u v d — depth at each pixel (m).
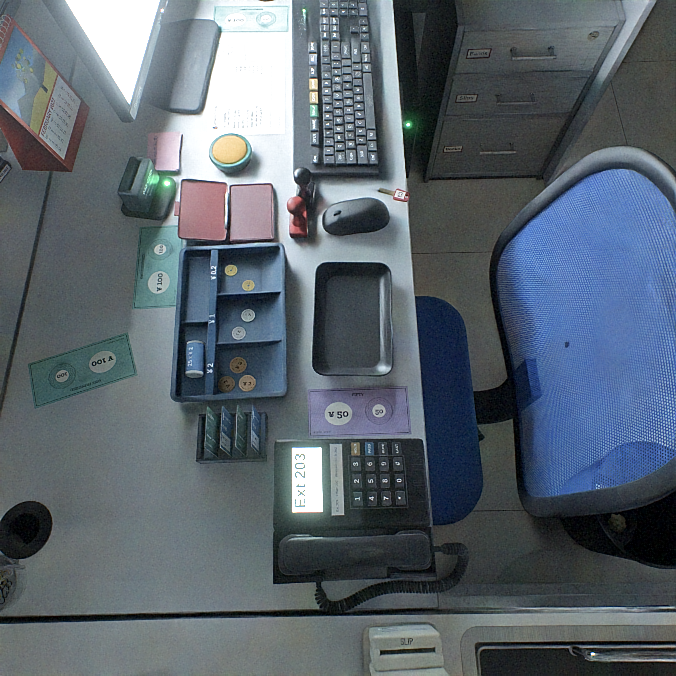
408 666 0.583
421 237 1.788
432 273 1.738
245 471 0.760
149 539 0.729
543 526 1.453
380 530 0.695
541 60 1.409
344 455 0.722
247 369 0.812
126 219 0.917
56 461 0.769
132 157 0.886
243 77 1.030
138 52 0.888
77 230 0.911
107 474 0.762
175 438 0.779
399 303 0.853
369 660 0.648
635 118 1.958
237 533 0.730
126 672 0.656
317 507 0.691
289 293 0.862
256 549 0.723
